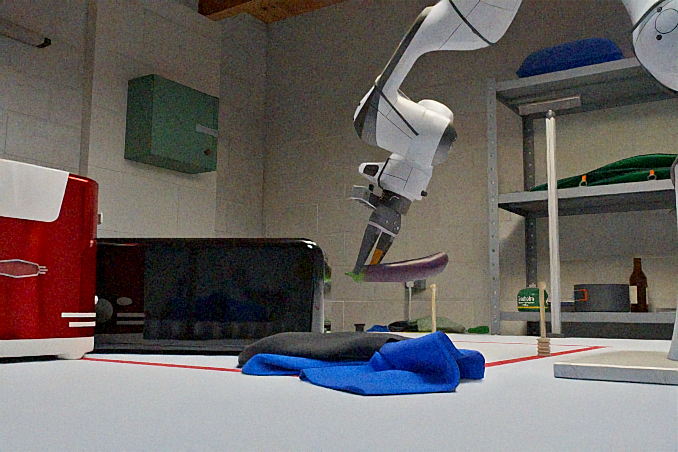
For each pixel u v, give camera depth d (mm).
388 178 1255
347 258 3291
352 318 3237
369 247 1243
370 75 3332
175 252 946
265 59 3727
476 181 2957
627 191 2183
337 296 3300
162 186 2972
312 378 581
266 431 347
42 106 2574
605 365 628
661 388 571
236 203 3461
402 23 3261
